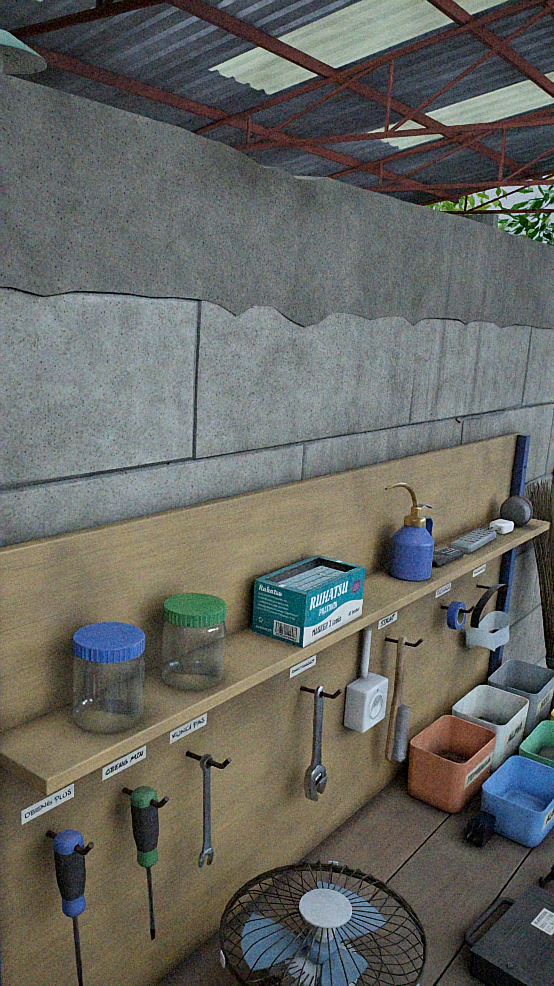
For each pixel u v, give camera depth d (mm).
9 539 857
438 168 9297
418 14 5472
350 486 1369
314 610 1141
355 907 1212
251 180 1065
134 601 993
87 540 914
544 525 1926
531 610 2414
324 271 1237
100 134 860
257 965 1084
